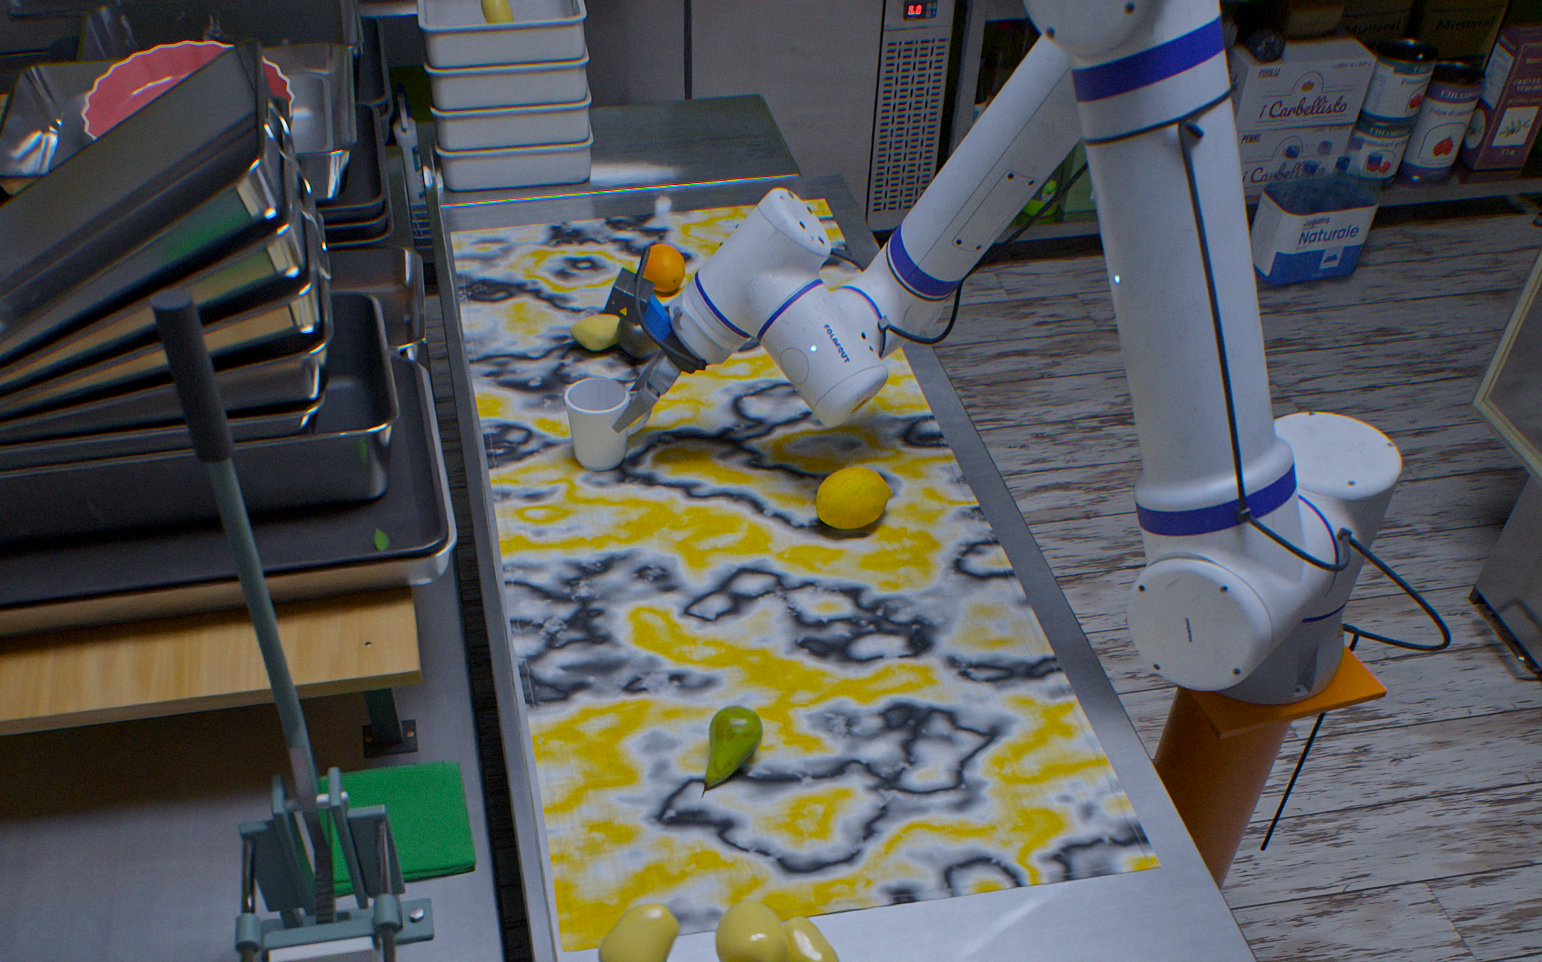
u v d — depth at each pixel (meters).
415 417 1.699
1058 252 4.035
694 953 1.439
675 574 1.804
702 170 2.475
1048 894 1.483
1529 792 2.750
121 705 1.466
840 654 1.710
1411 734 2.849
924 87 3.585
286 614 1.552
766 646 1.718
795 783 1.578
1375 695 1.777
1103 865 1.505
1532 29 3.811
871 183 3.744
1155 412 1.450
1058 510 3.303
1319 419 1.634
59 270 1.559
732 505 1.891
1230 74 3.761
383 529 1.572
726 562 1.815
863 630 1.737
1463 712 2.886
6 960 1.438
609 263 2.283
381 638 1.527
